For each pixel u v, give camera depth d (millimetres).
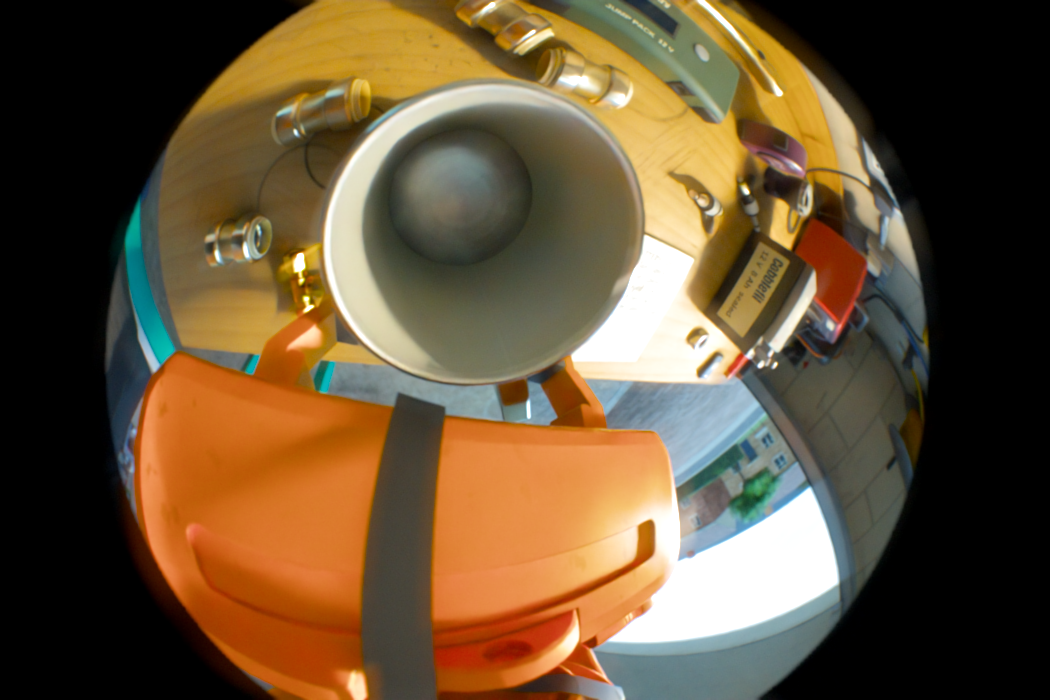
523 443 67
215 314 111
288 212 102
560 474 68
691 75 62
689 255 216
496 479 58
